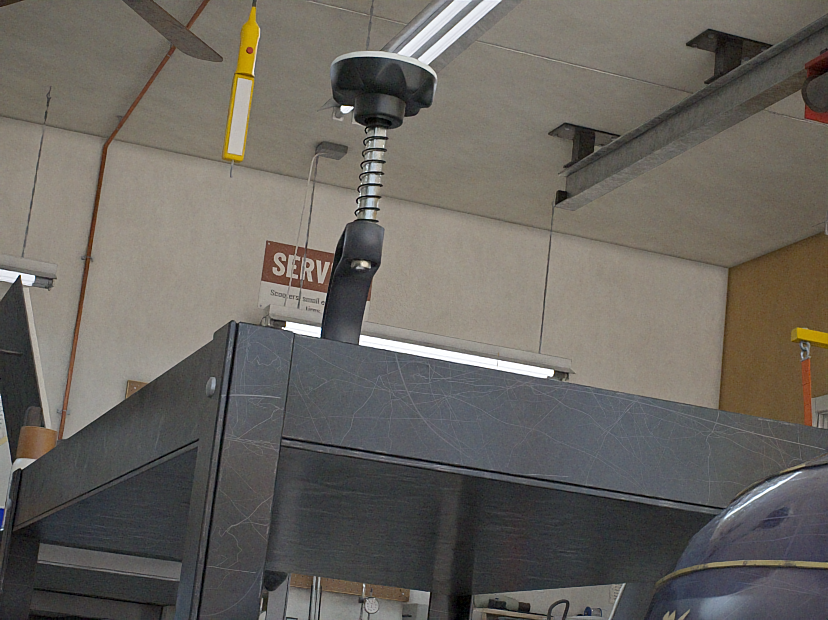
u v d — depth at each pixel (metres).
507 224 7.504
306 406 0.829
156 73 6.040
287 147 6.836
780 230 7.194
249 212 7.121
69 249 6.845
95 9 5.657
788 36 5.265
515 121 6.261
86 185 6.912
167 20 4.772
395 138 6.588
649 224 7.313
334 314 0.960
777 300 7.388
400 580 1.529
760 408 7.361
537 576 1.344
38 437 2.687
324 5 5.407
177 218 7.014
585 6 5.214
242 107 3.595
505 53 5.644
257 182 7.155
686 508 0.888
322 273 7.180
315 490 0.971
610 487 0.875
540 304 7.491
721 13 5.156
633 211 7.160
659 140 5.709
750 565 0.529
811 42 4.895
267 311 6.547
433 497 0.945
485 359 6.790
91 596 3.465
